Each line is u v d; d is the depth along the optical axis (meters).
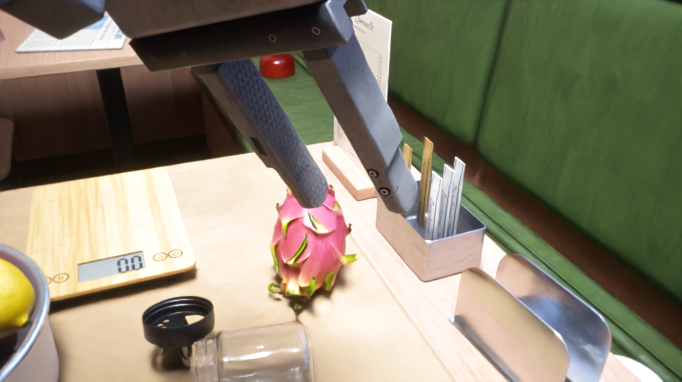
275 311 0.533
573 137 1.046
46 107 2.150
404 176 0.335
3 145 1.493
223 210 0.681
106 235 0.597
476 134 1.346
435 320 0.527
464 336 0.509
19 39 1.271
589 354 0.442
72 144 2.250
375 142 0.299
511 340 0.455
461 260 0.577
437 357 0.487
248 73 0.323
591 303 0.995
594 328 0.432
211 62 0.285
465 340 0.506
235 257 0.603
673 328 0.991
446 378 0.468
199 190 0.720
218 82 0.312
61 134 2.216
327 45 0.244
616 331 0.939
